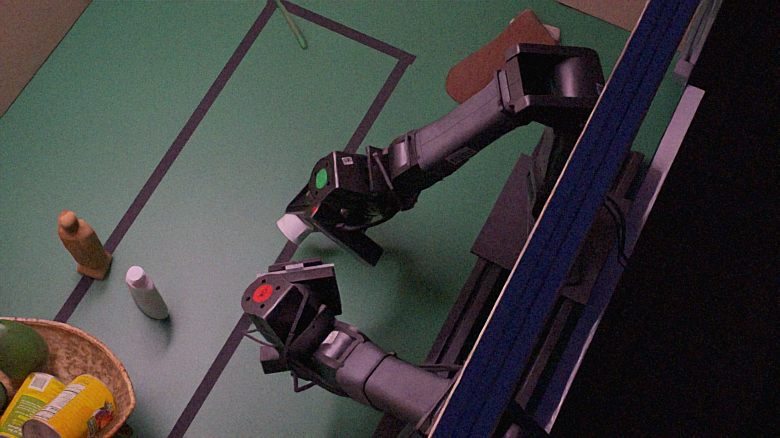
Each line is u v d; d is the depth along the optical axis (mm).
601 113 701
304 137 1798
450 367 1216
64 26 1870
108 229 1725
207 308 1668
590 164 692
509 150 1790
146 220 1732
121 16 1901
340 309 1459
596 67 1327
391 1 1918
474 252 1660
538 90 1340
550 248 667
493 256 1657
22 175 1765
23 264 1698
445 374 1583
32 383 1518
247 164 1776
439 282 1689
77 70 1852
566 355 1642
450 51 1873
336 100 1829
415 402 1174
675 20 732
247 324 1657
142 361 1631
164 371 1625
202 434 1584
